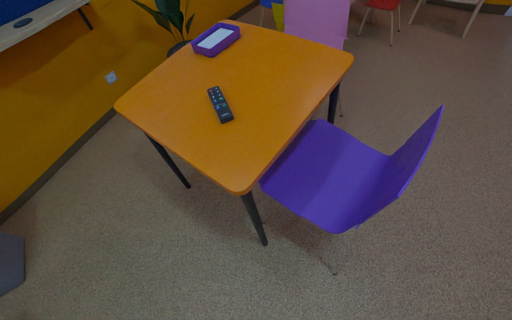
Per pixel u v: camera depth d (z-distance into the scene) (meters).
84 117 1.831
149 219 1.487
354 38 2.157
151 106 0.899
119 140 1.882
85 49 1.585
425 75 1.804
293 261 1.252
